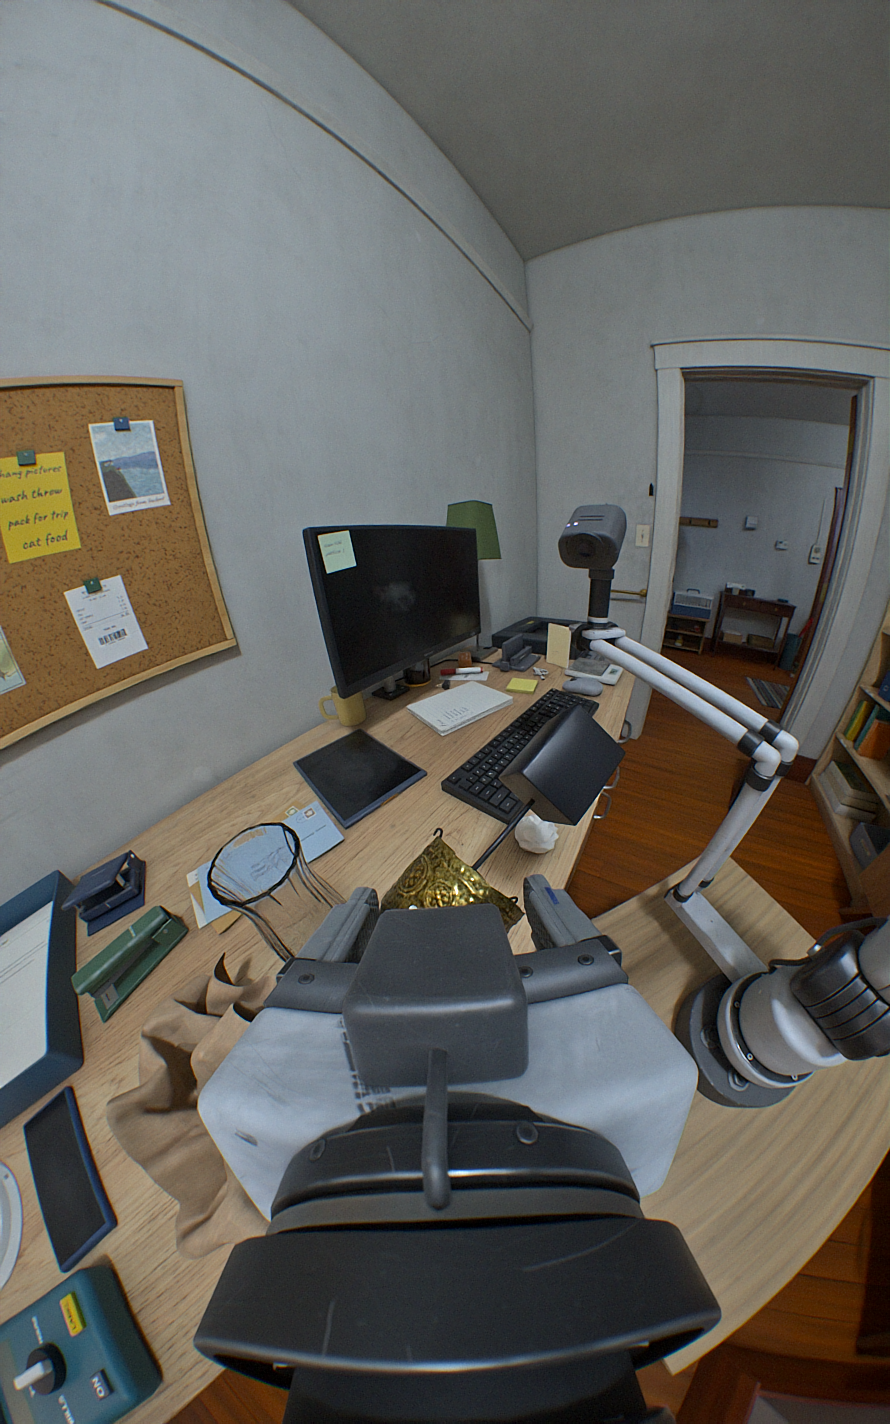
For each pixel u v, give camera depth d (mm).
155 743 418
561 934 95
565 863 359
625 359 899
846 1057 77
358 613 510
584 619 1688
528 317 962
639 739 1810
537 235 610
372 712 760
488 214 503
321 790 493
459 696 780
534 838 360
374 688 880
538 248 686
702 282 527
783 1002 142
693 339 691
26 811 232
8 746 209
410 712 740
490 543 881
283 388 407
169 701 430
